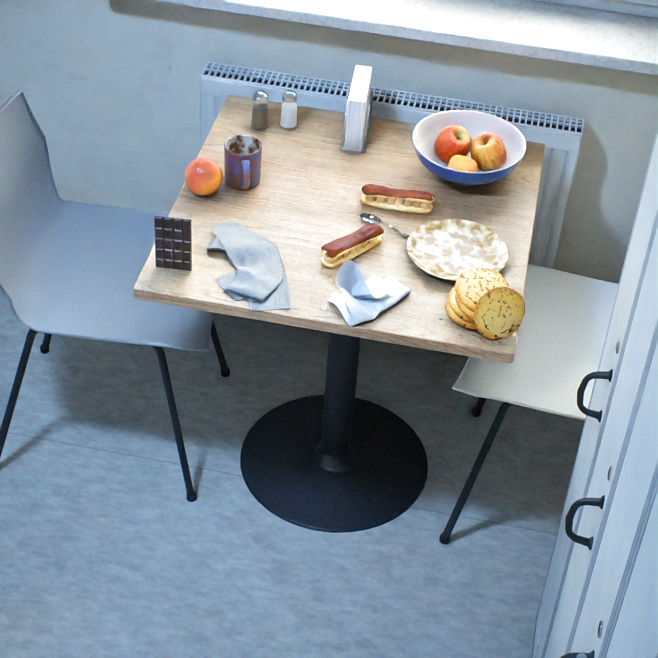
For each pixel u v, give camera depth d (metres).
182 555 3.096
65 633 2.920
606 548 1.859
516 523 3.225
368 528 3.184
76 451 3.315
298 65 3.246
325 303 2.627
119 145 3.491
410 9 3.080
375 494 3.249
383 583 3.070
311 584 3.056
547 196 3.226
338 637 2.954
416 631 2.977
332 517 3.192
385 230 2.811
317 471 3.284
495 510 3.252
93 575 3.039
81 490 3.223
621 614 1.592
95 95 3.409
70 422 3.386
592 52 2.983
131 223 3.234
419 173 2.971
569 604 2.249
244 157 2.826
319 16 3.043
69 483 3.237
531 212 2.888
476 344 2.564
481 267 2.608
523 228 2.844
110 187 3.581
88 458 3.300
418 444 3.387
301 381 3.544
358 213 2.850
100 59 3.340
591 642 1.844
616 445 1.957
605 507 1.965
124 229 3.222
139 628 2.941
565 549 2.510
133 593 3.009
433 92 3.223
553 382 2.920
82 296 3.050
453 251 2.762
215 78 3.199
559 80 3.142
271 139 3.036
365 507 3.219
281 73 3.228
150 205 3.594
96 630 2.931
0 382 3.477
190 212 2.818
